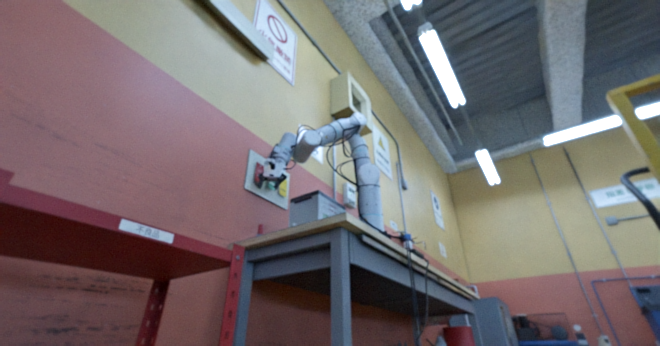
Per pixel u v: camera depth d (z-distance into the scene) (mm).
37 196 573
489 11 4656
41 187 968
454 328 3392
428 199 4900
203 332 1260
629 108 1191
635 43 5206
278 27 2460
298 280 1487
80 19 1212
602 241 4929
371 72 4261
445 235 5172
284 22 2567
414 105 4950
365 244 1314
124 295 1067
